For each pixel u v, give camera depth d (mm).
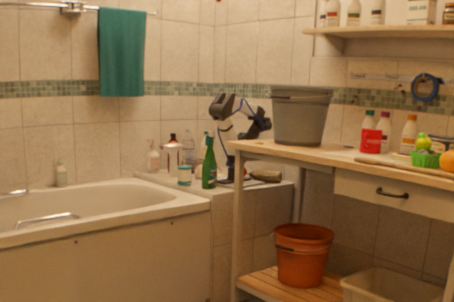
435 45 1632
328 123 2090
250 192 2146
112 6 2041
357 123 1977
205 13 2402
